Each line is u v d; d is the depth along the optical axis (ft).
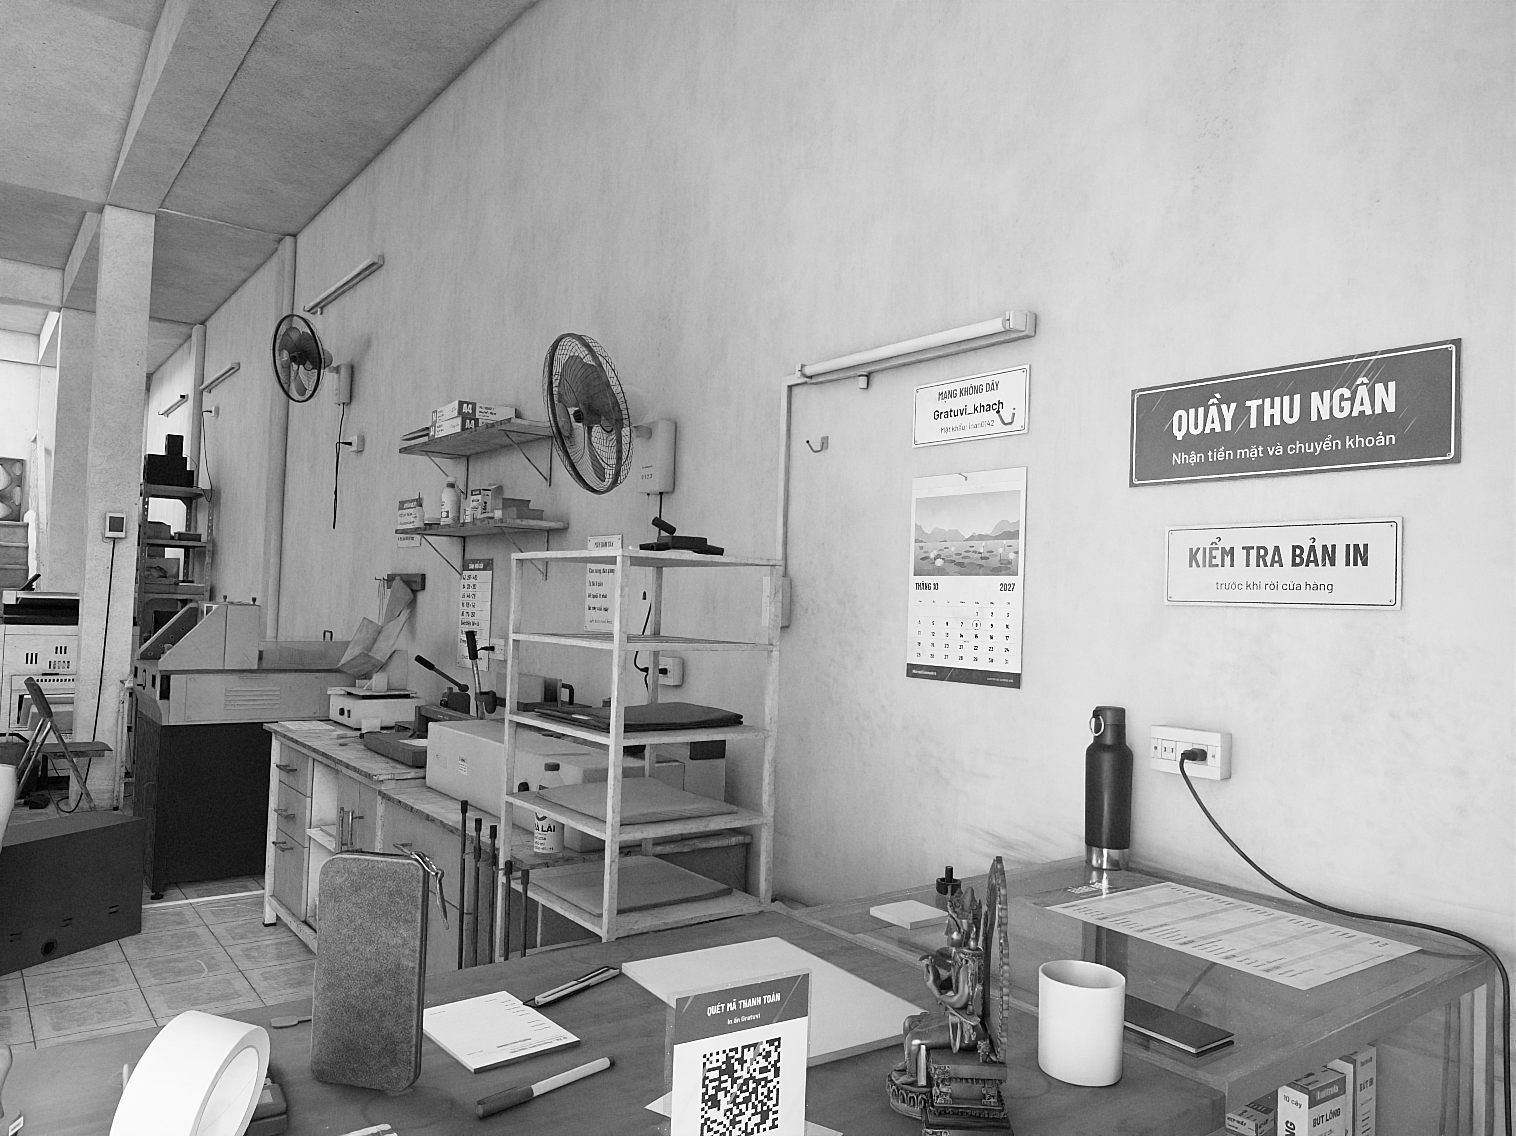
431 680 14.406
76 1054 3.008
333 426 18.747
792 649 8.305
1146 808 5.813
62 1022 10.296
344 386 17.913
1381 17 5.034
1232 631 5.473
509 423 11.058
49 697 20.687
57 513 27.503
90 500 19.790
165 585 25.721
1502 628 4.524
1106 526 6.100
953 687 6.964
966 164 7.093
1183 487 5.729
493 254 13.406
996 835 6.624
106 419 19.953
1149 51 6.024
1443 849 4.661
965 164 7.100
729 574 9.023
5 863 11.456
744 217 9.098
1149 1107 2.912
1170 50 5.918
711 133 9.568
